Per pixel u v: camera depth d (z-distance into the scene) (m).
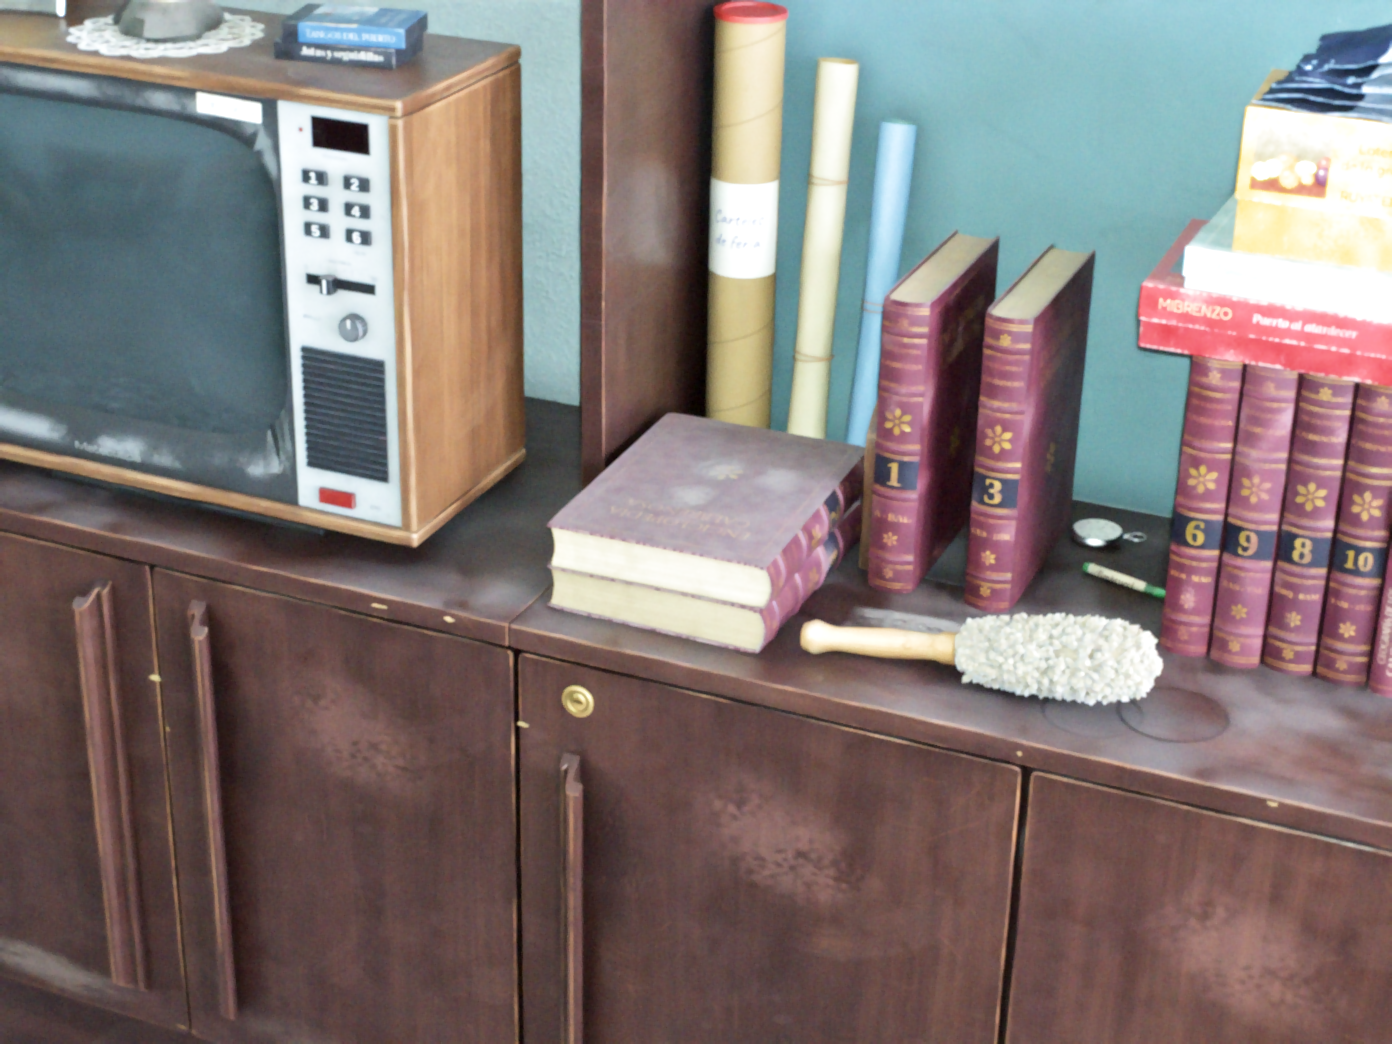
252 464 2.142
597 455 2.160
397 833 2.196
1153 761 1.854
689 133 2.201
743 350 2.276
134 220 2.086
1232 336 1.877
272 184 2.030
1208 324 1.879
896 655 1.966
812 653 1.996
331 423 2.080
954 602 2.091
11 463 2.314
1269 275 1.844
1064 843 1.913
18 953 2.474
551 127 2.370
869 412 2.266
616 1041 2.188
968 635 1.932
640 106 2.088
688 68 2.170
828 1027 2.082
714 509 2.055
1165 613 2.007
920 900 1.991
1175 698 1.945
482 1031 2.251
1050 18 2.123
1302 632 1.966
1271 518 1.935
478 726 2.109
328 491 2.110
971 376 2.149
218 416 2.147
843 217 2.232
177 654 2.220
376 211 1.982
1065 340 2.079
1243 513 1.940
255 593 2.153
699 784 2.036
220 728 2.234
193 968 2.376
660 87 2.120
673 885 2.090
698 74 2.195
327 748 2.190
